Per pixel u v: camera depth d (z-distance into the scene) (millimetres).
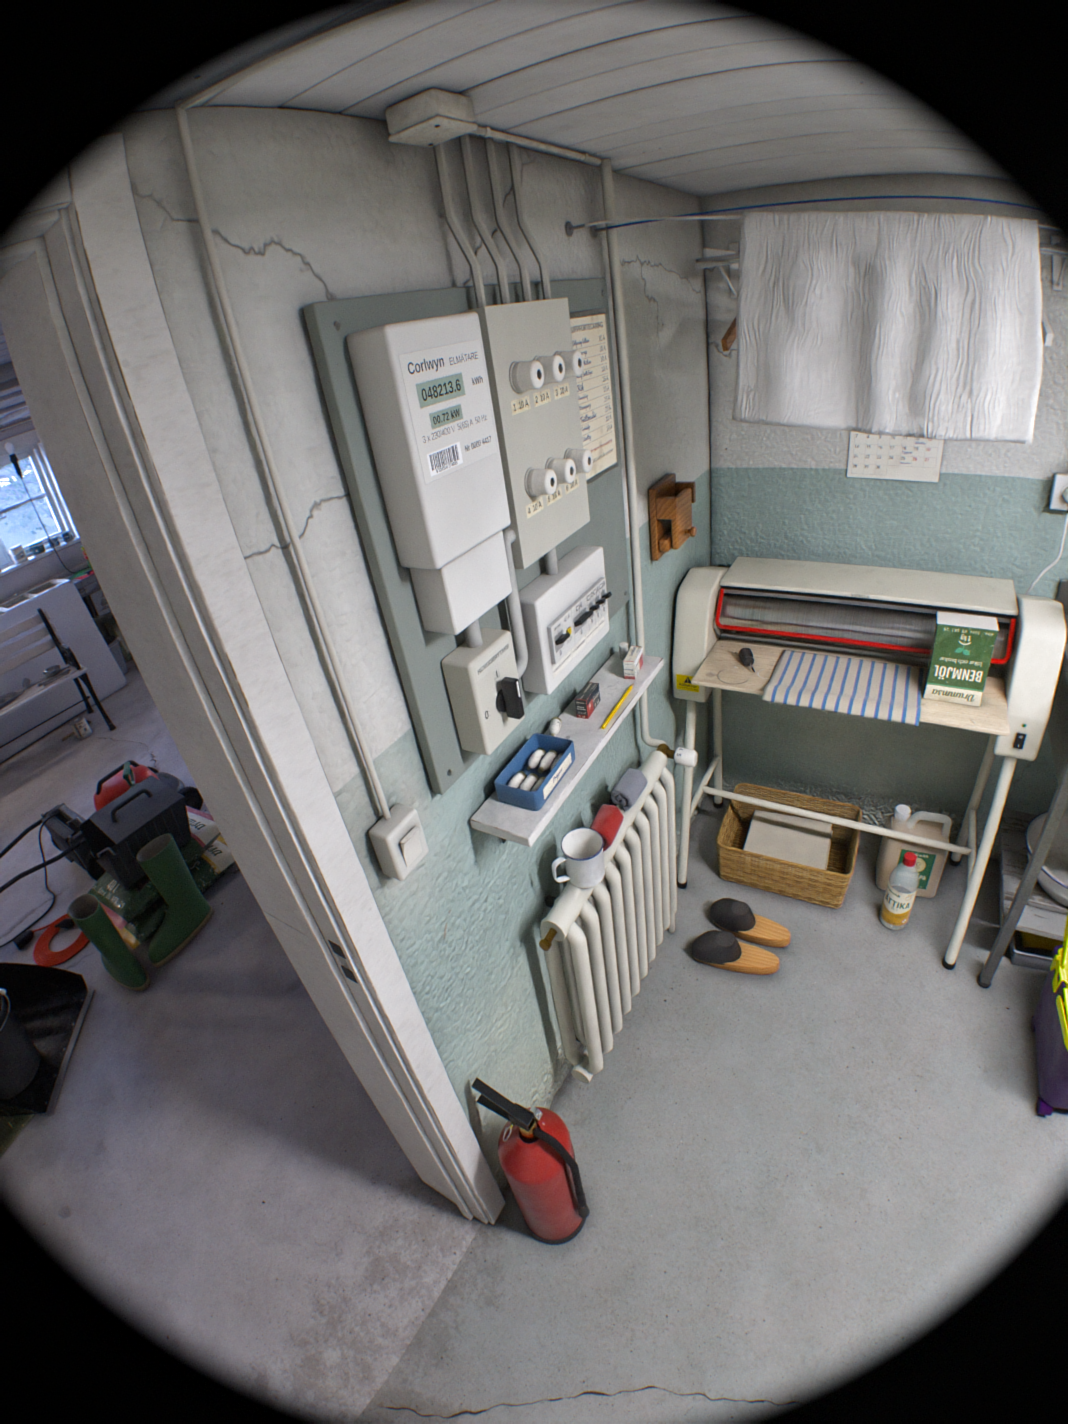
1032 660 1293
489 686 878
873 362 852
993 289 718
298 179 563
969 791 1901
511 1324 1173
